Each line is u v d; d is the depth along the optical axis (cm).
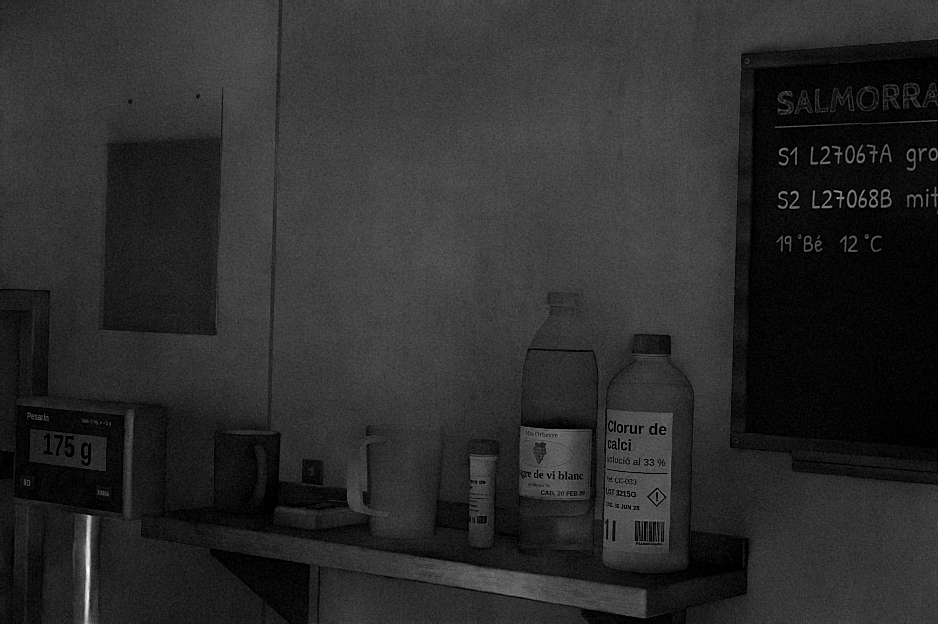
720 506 175.2
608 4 184.5
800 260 168.5
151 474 210.1
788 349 169.2
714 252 176.0
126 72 233.1
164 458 211.8
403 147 202.2
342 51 208.5
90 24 238.0
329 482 208.9
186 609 224.4
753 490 172.8
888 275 162.8
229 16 220.8
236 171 219.6
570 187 187.3
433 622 198.5
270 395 215.3
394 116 203.1
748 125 171.8
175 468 226.1
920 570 161.7
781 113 170.0
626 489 166.4
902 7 163.6
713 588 167.0
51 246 242.7
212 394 221.9
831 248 166.5
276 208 215.1
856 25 166.5
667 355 169.7
